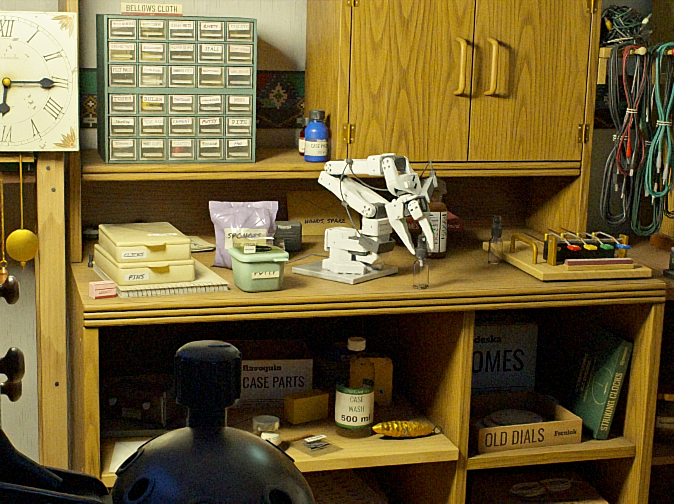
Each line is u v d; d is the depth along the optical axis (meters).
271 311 2.082
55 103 2.060
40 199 2.122
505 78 2.471
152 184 2.584
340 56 2.370
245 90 2.358
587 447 2.346
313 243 2.563
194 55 2.332
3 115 2.036
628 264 2.298
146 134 2.357
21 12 2.016
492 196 2.802
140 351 2.657
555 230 2.685
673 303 2.762
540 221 2.757
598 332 2.442
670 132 2.754
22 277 2.584
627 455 2.362
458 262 2.414
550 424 2.339
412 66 2.413
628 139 2.484
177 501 0.301
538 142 2.519
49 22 2.031
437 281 2.241
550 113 2.513
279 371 2.433
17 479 0.320
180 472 0.309
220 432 0.330
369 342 2.773
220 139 2.399
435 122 2.449
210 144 2.361
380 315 2.688
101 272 2.193
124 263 2.072
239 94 2.357
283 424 2.351
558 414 2.442
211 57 2.472
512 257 2.382
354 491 2.582
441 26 2.412
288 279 2.222
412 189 2.172
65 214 2.411
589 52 2.511
